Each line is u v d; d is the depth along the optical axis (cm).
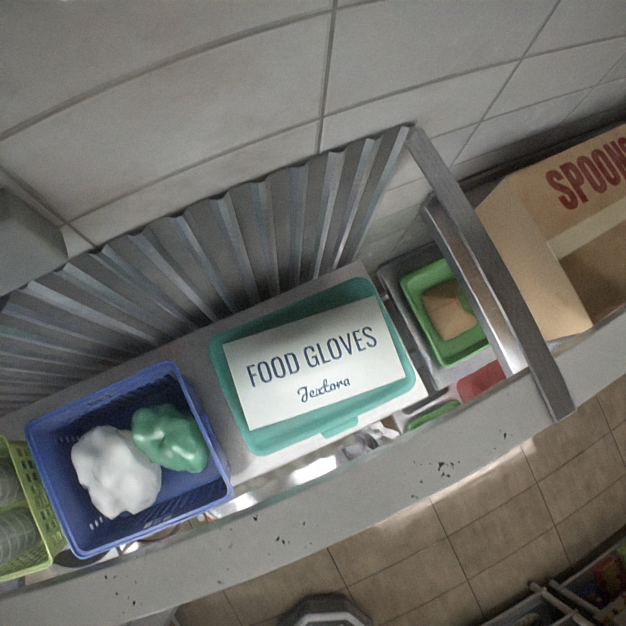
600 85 44.2
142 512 60.2
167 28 17.2
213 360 56.3
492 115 41.3
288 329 52.3
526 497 208.1
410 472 31.5
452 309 86.7
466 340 90.6
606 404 219.8
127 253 36.1
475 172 57.9
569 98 44.6
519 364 55.9
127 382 53.5
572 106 47.6
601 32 31.6
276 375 51.0
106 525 56.7
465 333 90.9
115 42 16.6
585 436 215.6
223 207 35.4
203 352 67.8
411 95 31.7
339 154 35.2
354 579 198.5
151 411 54.8
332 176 38.8
